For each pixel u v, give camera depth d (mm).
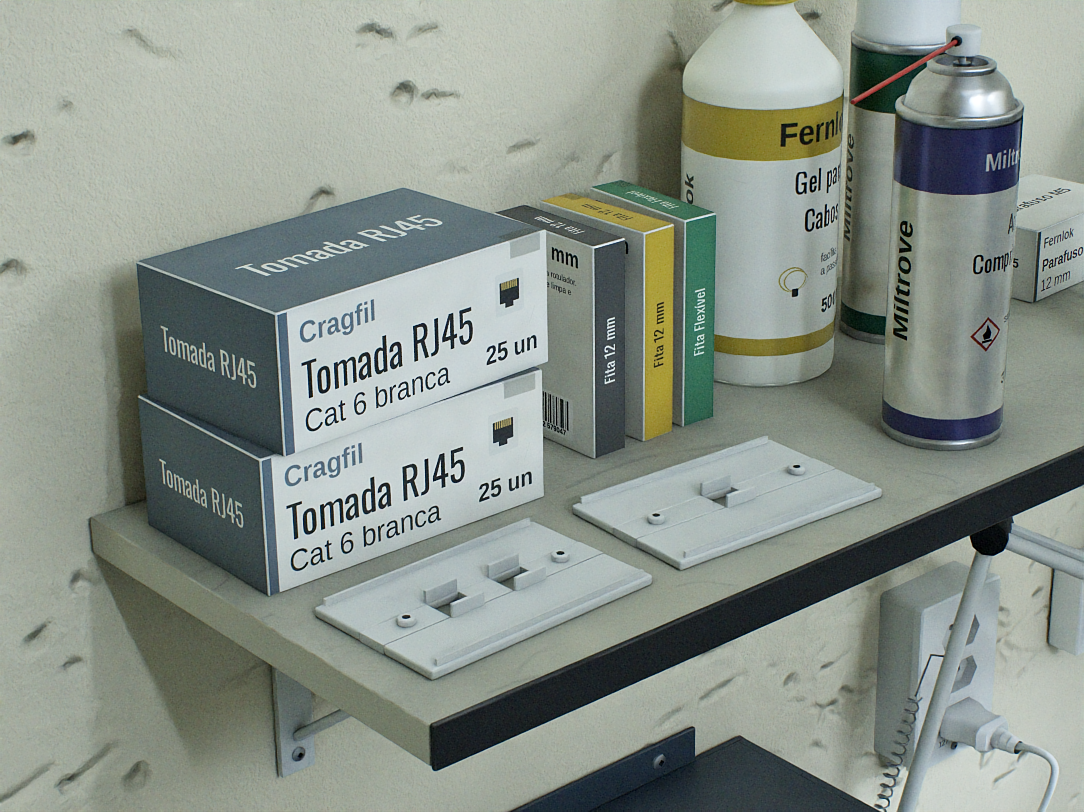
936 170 1025
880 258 1190
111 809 1074
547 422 1090
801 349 1149
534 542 976
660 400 1088
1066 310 1253
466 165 1107
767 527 986
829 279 1150
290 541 940
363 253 964
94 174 972
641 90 1170
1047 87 1394
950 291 1044
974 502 1026
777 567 960
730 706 1360
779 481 1032
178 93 988
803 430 1099
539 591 932
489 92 1103
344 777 1168
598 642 900
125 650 1053
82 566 1025
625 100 1164
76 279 981
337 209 1024
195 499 968
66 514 1011
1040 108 1396
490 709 856
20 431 984
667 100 1184
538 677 874
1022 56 1370
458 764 1220
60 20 941
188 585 961
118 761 1069
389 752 1184
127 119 975
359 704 876
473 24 1085
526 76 1116
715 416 1117
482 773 1235
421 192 1093
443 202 1032
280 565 940
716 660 1339
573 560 959
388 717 862
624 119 1168
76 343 990
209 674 1090
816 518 1002
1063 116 1413
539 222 1065
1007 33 1354
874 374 1167
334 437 935
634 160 1181
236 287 925
